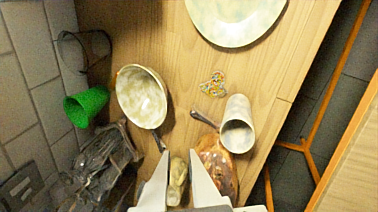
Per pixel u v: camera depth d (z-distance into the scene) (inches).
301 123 52.23
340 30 40.18
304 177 59.99
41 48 14.67
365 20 38.15
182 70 16.33
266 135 16.57
